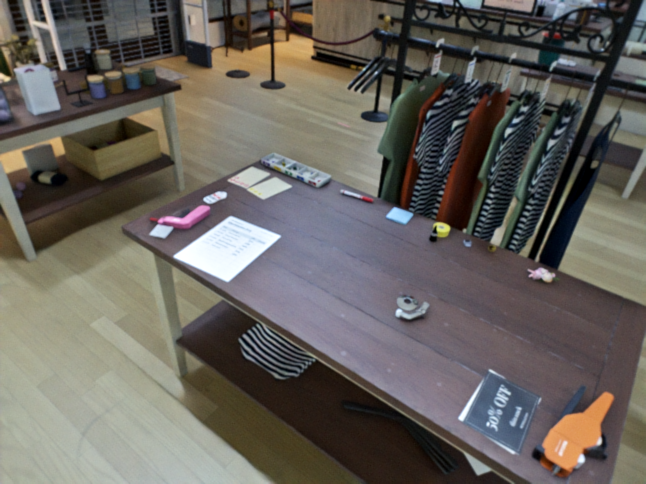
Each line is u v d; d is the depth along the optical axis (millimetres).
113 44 5520
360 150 4020
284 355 1834
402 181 2087
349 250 1512
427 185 1929
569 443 957
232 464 1725
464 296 1359
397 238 1582
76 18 4905
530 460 958
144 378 2012
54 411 1862
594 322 1299
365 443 1566
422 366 1142
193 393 1964
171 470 1696
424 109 1684
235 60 6075
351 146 4078
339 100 5030
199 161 3694
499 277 1440
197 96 4900
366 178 3609
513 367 1154
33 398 1905
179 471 1694
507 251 1554
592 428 988
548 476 933
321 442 1560
